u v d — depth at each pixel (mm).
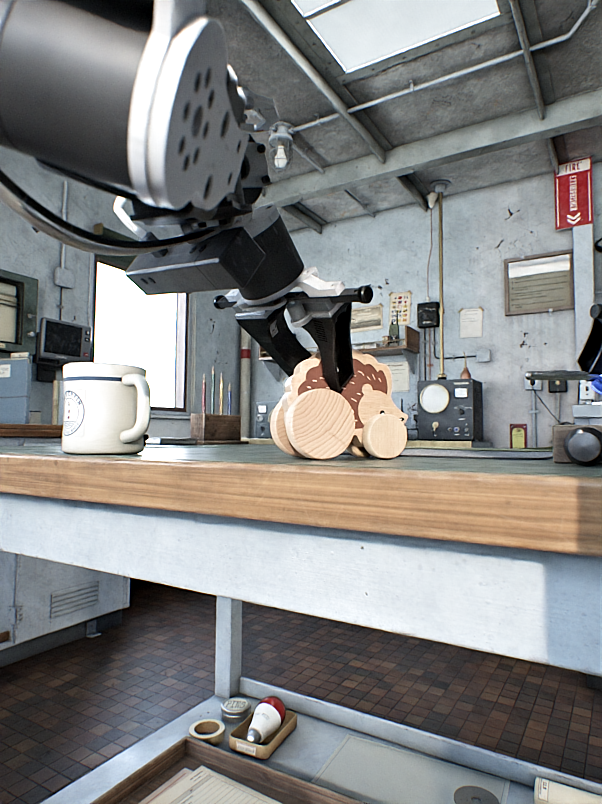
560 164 2884
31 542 607
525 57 1999
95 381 517
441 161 2660
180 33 152
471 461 444
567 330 2912
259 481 378
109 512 542
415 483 319
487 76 2209
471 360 3171
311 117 2503
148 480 435
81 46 149
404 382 3375
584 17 1852
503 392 3066
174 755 945
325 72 2180
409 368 3367
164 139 156
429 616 368
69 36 149
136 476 442
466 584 356
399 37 2000
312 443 442
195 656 2133
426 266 3348
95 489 468
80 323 2834
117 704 1748
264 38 2008
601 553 268
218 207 278
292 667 2039
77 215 2835
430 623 367
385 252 3499
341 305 408
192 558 482
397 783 904
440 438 2937
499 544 294
